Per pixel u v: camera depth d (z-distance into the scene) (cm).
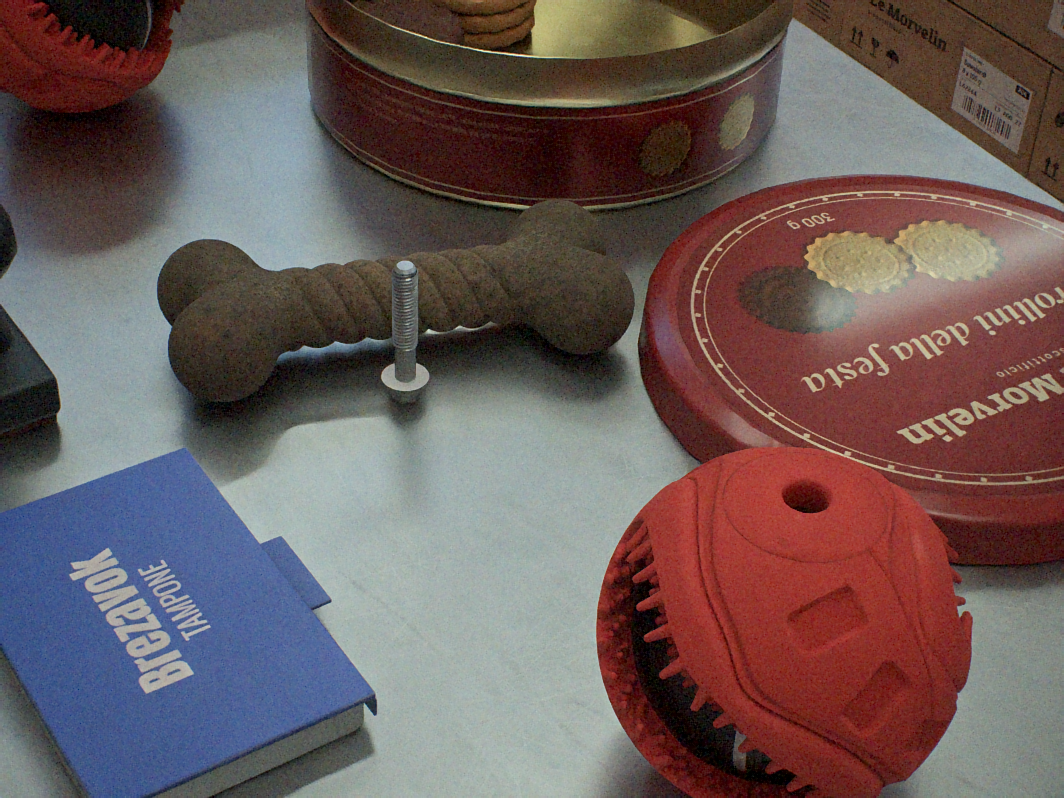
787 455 42.5
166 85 72.3
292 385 57.6
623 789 45.4
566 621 49.9
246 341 54.8
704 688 40.0
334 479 54.1
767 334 57.9
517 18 74.6
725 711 39.9
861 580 39.8
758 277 60.4
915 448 53.7
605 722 47.1
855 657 39.4
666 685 42.9
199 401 56.7
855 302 59.5
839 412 54.9
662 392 56.7
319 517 52.8
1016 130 177.7
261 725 44.7
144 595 48.1
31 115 70.0
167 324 59.8
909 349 57.6
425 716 47.0
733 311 58.8
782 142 70.9
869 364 56.9
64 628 47.0
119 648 46.5
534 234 59.4
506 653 48.9
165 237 63.8
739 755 42.3
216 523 50.4
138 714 44.8
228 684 45.7
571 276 57.5
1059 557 52.7
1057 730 47.6
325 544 51.9
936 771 46.3
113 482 51.5
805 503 41.9
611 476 54.8
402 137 65.6
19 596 47.8
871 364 56.9
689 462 55.5
